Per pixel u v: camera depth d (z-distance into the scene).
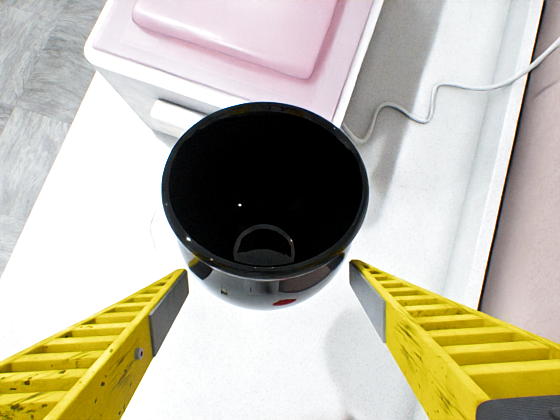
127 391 0.101
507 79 0.446
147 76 0.324
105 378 0.088
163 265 0.456
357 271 0.158
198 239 0.141
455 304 0.115
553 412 0.064
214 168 0.201
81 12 1.514
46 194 0.471
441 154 0.486
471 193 0.458
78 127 0.489
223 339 0.440
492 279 0.415
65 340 0.102
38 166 1.388
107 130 0.488
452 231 0.467
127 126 0.490
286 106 0.173
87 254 0.457
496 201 0.413
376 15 0.338
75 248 0.459
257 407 0.426
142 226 0.465
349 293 0.451
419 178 0.480
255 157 0.210
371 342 0.441
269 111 0.175
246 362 0.435
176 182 0.154
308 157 0.199
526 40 0.452
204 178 0.199
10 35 1.491
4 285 0.449
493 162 0.427
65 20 1.506
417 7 0.528
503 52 0.498
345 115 0.496
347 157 0.165
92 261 0.456
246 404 0.427
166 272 0.454
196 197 0.200
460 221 0.464
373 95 0.501
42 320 0.442
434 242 0.464
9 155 1.395
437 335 0.096
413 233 0.466
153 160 0.481
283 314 0.446
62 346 0.101
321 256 0.136
